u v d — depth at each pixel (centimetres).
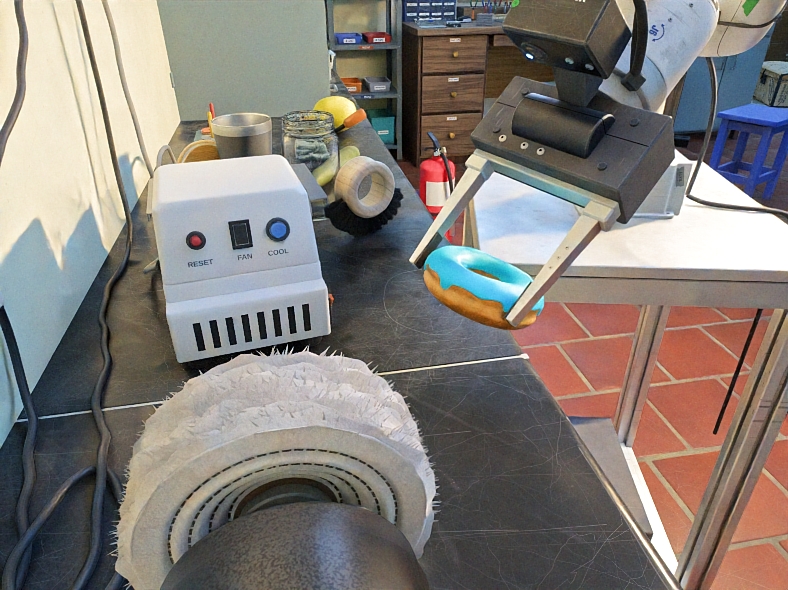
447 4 354.9
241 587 15.3
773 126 272.5
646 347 119.0
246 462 19.6
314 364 22.2
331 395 20.4
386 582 16.2
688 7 41.2
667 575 33.3
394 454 20.8
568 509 37.2
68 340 54.3
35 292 50.2
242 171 52.4
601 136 40.2
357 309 58.9
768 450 79.8
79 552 34.7
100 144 72.1
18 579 32.7
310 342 52.8
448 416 44.8
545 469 40.1
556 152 41.6
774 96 495.7
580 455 41.2
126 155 83.3
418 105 343.0
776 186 326.7
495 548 34.7
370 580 15.9
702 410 164.2
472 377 49.0
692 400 167.9
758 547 126.1
